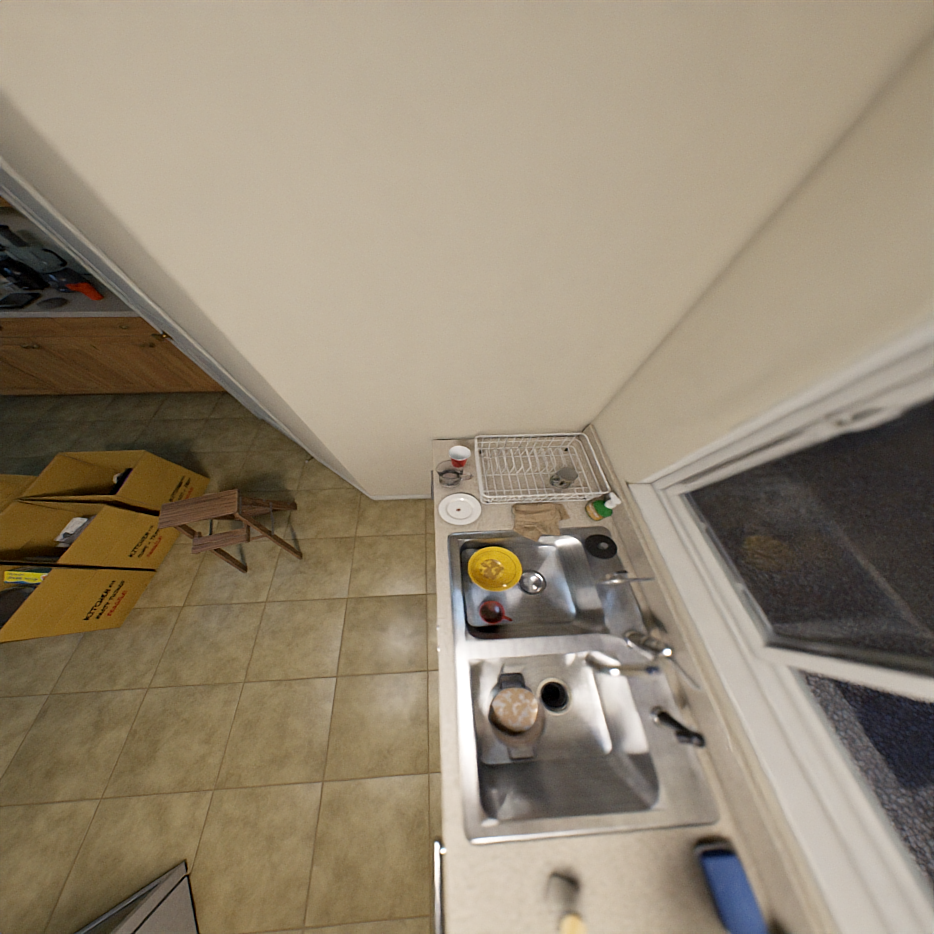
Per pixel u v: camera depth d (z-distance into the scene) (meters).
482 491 0.911
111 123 0.367
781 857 0.521
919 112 0.343
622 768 0.731
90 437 2.244
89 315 1.703
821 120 0.393
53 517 1.568
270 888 1.063
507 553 1.036
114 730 1.297
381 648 1.493
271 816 1.162
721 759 0.629
